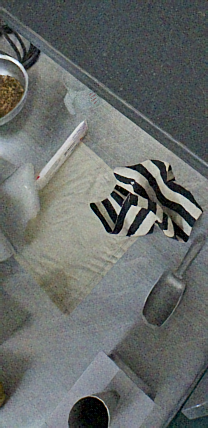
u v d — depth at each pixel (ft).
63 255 2.336
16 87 2.901
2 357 2.034
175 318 2.147
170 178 2.549
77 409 1.244
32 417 1.882
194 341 2.081
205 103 0.916
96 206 2.450
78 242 2.379
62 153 2.580
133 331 2.111
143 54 0.997
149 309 2.140
